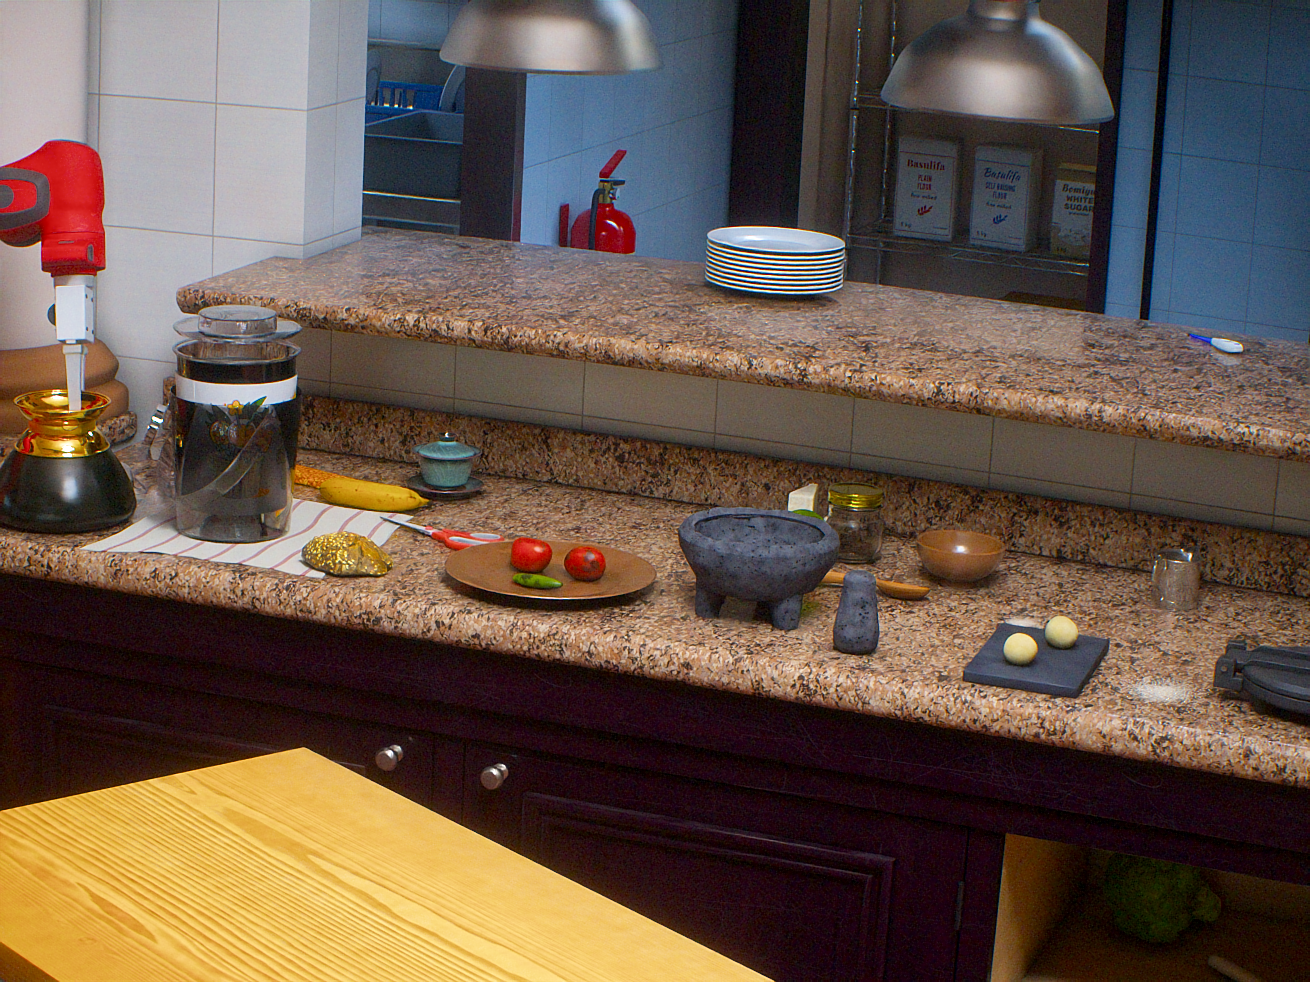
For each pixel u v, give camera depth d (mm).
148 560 4001
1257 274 7520
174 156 4563
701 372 4029
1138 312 7671
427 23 8193
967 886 3723
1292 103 7356
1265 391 3962
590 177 7044
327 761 3039
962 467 4229
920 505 4244
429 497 4350
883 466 4274
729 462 4336
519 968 2577
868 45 8903
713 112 7773
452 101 7702
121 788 2944
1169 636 3864
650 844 3873
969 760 3648
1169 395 3901
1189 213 7543
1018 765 3626
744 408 4330
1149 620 3928
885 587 3954
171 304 4637
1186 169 7513
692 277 4509
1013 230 8568
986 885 3713
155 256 4624
